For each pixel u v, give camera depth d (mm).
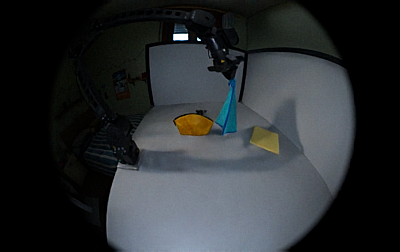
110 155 555
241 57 214
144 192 189
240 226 108
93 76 719
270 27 501
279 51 341
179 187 232
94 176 528
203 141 434
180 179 259
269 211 121
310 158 218
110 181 653
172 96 835
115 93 1147
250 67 732
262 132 479
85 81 76
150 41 884
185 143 416
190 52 644
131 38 719
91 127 819
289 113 417
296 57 234
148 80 671
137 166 257
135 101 1369
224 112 340
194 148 392
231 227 111
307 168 190
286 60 325
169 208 164
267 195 176
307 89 239
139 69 1097
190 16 116
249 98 856
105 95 1070
